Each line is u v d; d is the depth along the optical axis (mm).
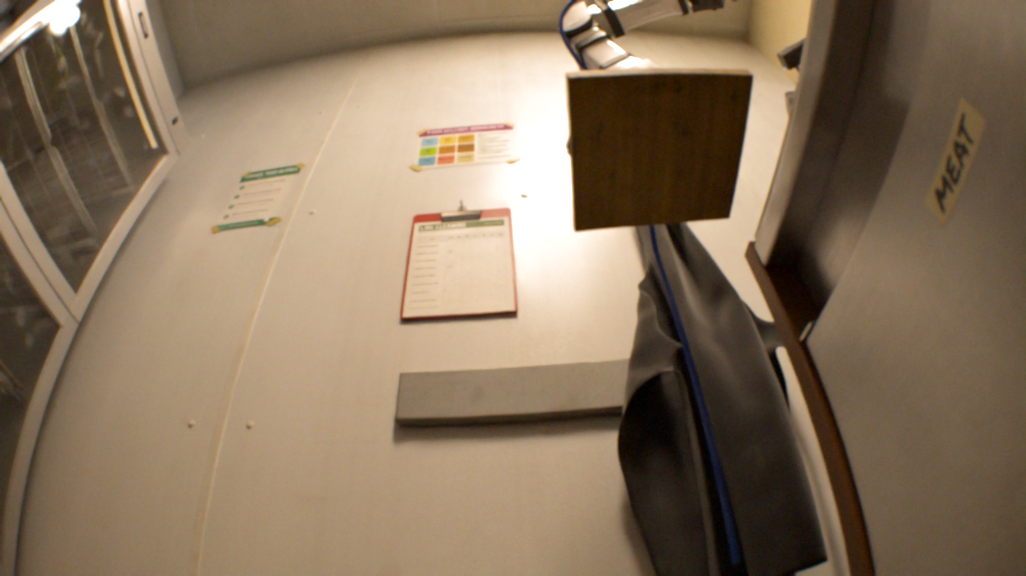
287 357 934
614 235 1115
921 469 269
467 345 935
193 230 1246
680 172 537
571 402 817
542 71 1744
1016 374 169
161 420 832
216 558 648
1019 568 105
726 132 496
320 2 1916
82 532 631
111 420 825
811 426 757
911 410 295
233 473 762
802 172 467
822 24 352
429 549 680
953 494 219
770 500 539
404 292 1024
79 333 1003
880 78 338
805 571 582
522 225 1152
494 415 810
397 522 710
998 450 176
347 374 903
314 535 692
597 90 464
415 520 712
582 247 1093
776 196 521
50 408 833
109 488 713
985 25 144
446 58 1892
